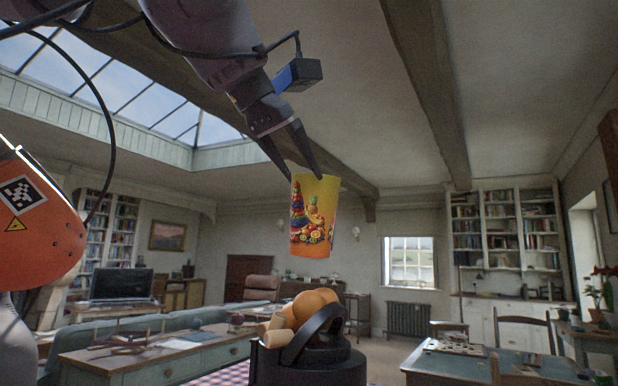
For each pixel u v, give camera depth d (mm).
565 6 1830
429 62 1989
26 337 527
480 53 2252
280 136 3319
